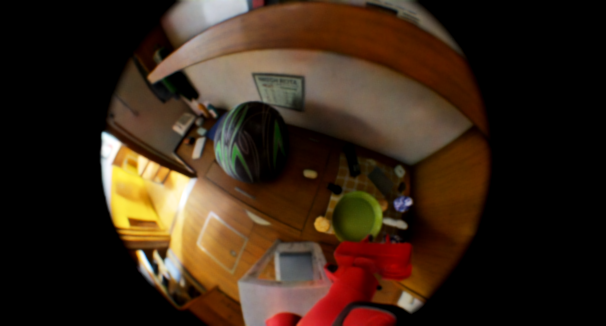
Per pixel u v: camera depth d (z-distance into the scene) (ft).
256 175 0.991
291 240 3.083
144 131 1.726
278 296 0.813
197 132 1.976
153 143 2.103
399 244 0.532
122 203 1.481
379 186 1.320
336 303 0.307
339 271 0.544
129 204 1.852
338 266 0.604
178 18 0.462
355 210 1.229
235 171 0.913
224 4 0.456
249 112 0.886
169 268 1.904
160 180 3.936
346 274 0.482
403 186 1.263
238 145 0.831
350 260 0.638
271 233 3.200
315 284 0.924
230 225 3.311
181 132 2.347
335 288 0.415
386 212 1.180
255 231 3.232
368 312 0.177
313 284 0.928
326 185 1.386
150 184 4.048
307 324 0.219
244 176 0.959
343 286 0.400
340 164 1.528
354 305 0.243
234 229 3.251
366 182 1.388
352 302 0.273
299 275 2.009
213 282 2.227
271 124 0.957
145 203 2.908
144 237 1.620
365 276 0.416
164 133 2.410
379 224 1.071
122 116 0.943
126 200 1.801
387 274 0.399
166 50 0.657
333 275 0.534
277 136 0.997
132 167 3.755
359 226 1.137
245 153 0.852
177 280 1.760
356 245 0.785
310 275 1.995
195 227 3.199
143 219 2.117
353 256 0.678
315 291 0.836
